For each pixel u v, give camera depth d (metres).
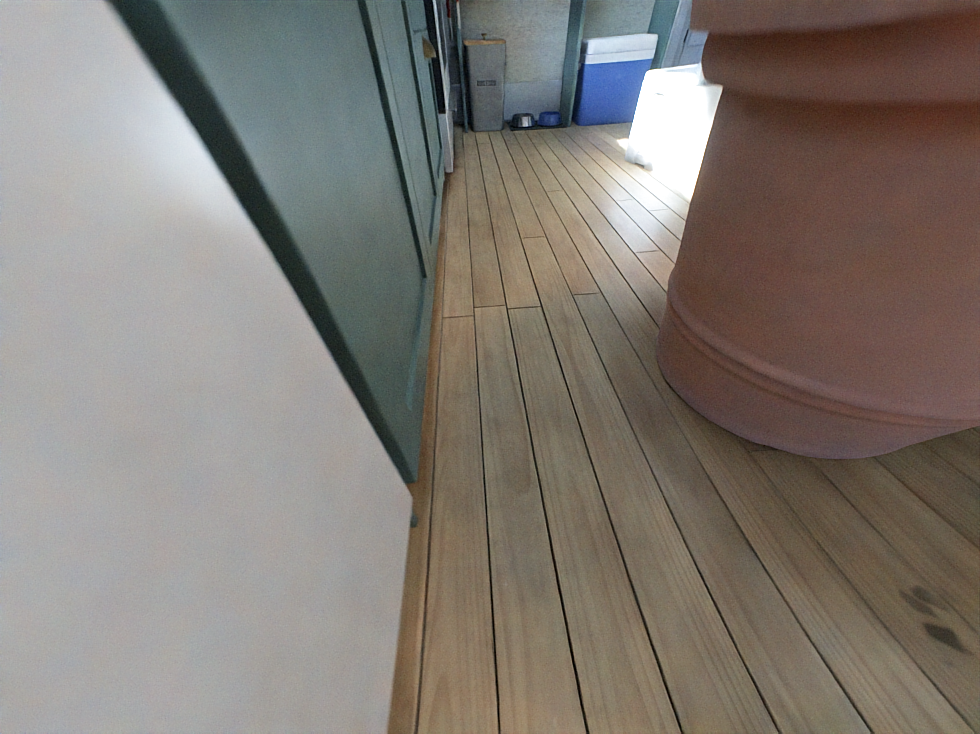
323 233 0.186
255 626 0.115
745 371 0.423
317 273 0.175
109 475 0.077
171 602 0.089
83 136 0.080
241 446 0.113
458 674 0.328
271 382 0.130
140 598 0.082
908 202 0.254
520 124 2.093
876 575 0.386
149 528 0.084
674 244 0.958
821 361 0.357
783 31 0.256
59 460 0.070
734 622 0.354
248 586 0.113
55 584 0.069
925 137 0.236
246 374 0.117
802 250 0.311
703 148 1.331
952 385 0.325
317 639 0.151
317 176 0.204
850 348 0.332
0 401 0.064
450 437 0.515
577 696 0.317
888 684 0.330
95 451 0.075
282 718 0.128
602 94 2.009
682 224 1.050
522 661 0.333
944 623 0.361
